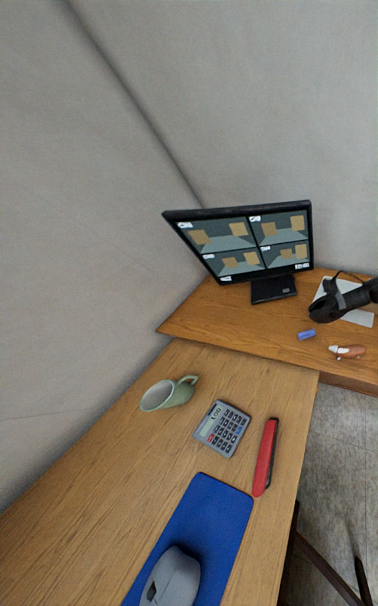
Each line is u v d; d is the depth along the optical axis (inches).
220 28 13.67
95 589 14.31
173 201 22.31
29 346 15.24
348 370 19.75
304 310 24.98
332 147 16.67
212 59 14.75
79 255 16.24
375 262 27.56
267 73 14.37
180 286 25.05
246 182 21.43
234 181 21.73
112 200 17.49
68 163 15.36
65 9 15.53
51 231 14.99
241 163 19.81
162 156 20.76
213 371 22.22
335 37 12.61
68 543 15.43
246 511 15.38
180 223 16.71
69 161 15.39
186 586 13.12
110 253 17.82
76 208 15.80
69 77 15.45
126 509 15.98
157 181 20.52
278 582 13.83
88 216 16.37
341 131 15.68
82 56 16.00
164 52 15.37
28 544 15.65
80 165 15.83
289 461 17.12
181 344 24.51
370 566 31.17
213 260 20.61
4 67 13.59
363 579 28.59
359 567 29.93
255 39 13.50
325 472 36.72
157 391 18.80
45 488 17.12
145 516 15.69
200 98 16.61
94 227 16.72
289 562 23.74
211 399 20.32
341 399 44.59
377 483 36.02
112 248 17.89
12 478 16.79
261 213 17.76
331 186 19.43
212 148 19.43
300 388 20.97
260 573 14.02
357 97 14.09
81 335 17.28
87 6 15.27
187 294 26.39
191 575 13.39
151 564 14.43
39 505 16.63
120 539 15.23
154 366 22.72
